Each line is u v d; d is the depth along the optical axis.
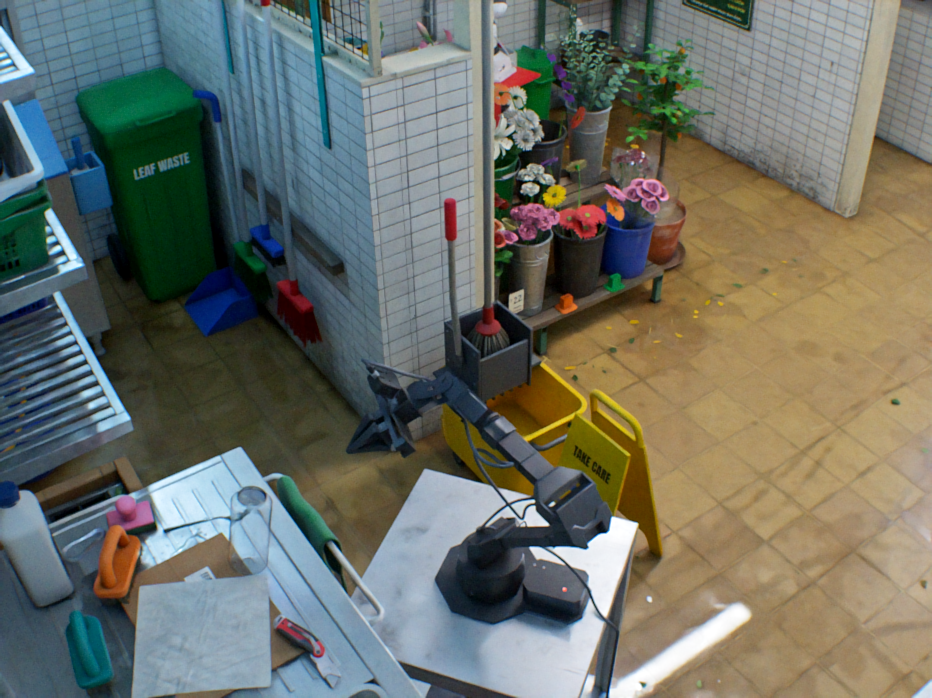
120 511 1.842
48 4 3.519
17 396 1.971
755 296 3.905
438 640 1.801
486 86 2.425
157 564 1.803
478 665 1.756
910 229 4.308
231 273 3.957
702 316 3.805
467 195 2.851
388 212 2.718
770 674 2.535
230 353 3.683
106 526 1.889
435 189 2.771
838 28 3.995
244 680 1.601
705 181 4.657
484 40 2.348
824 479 3.100
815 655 2.573
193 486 1.975
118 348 3.723
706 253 4.157
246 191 3.574
